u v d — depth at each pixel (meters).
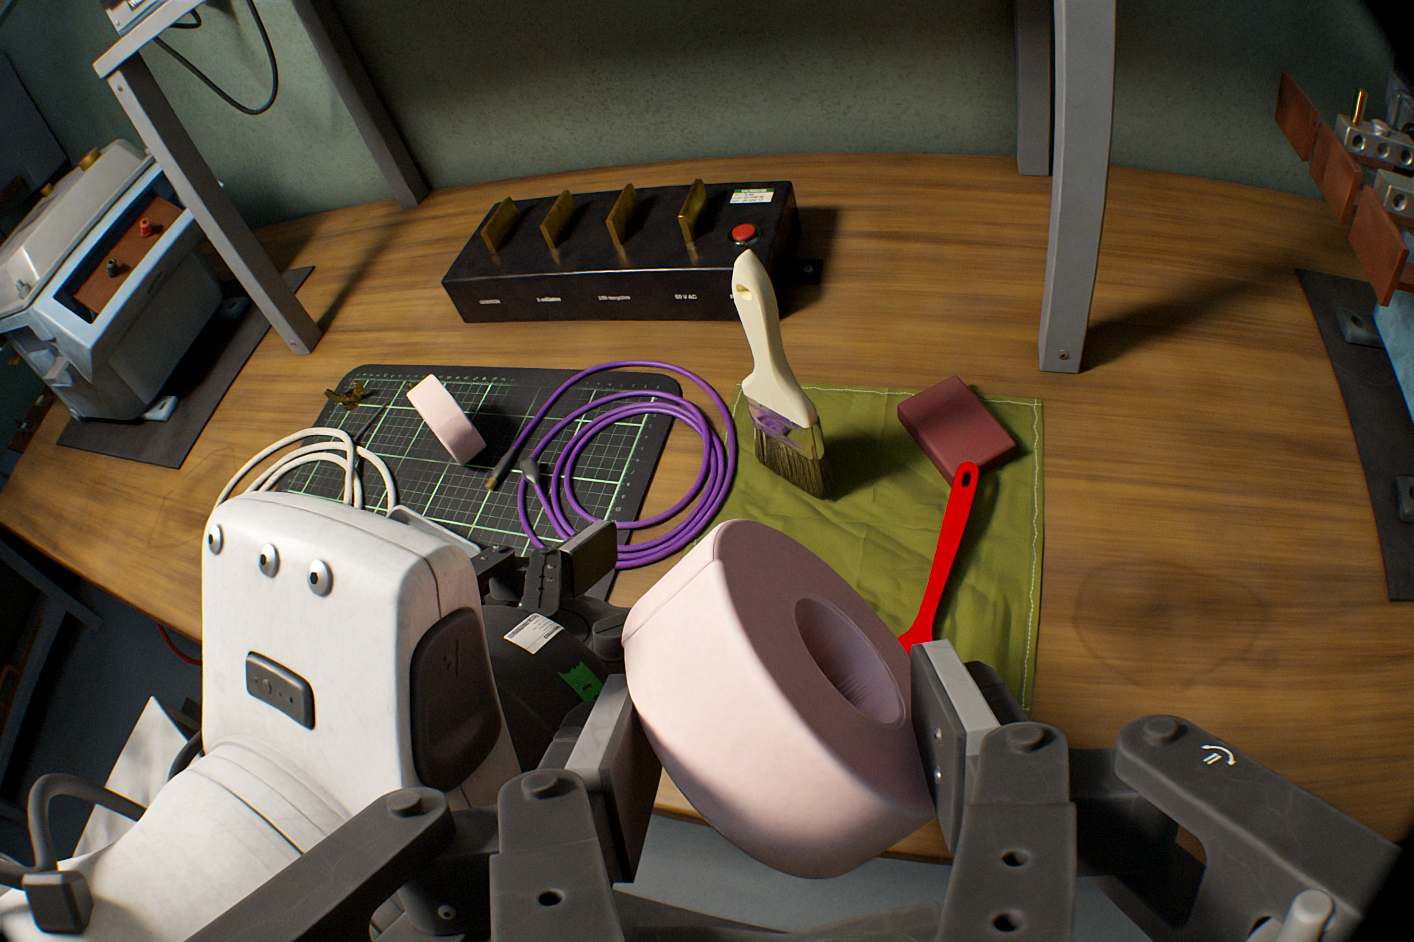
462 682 0.124
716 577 0.119
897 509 0.444
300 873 0.071
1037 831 0.059
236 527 0.126
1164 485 0.399
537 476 0.520
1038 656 0.366
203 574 0.131
